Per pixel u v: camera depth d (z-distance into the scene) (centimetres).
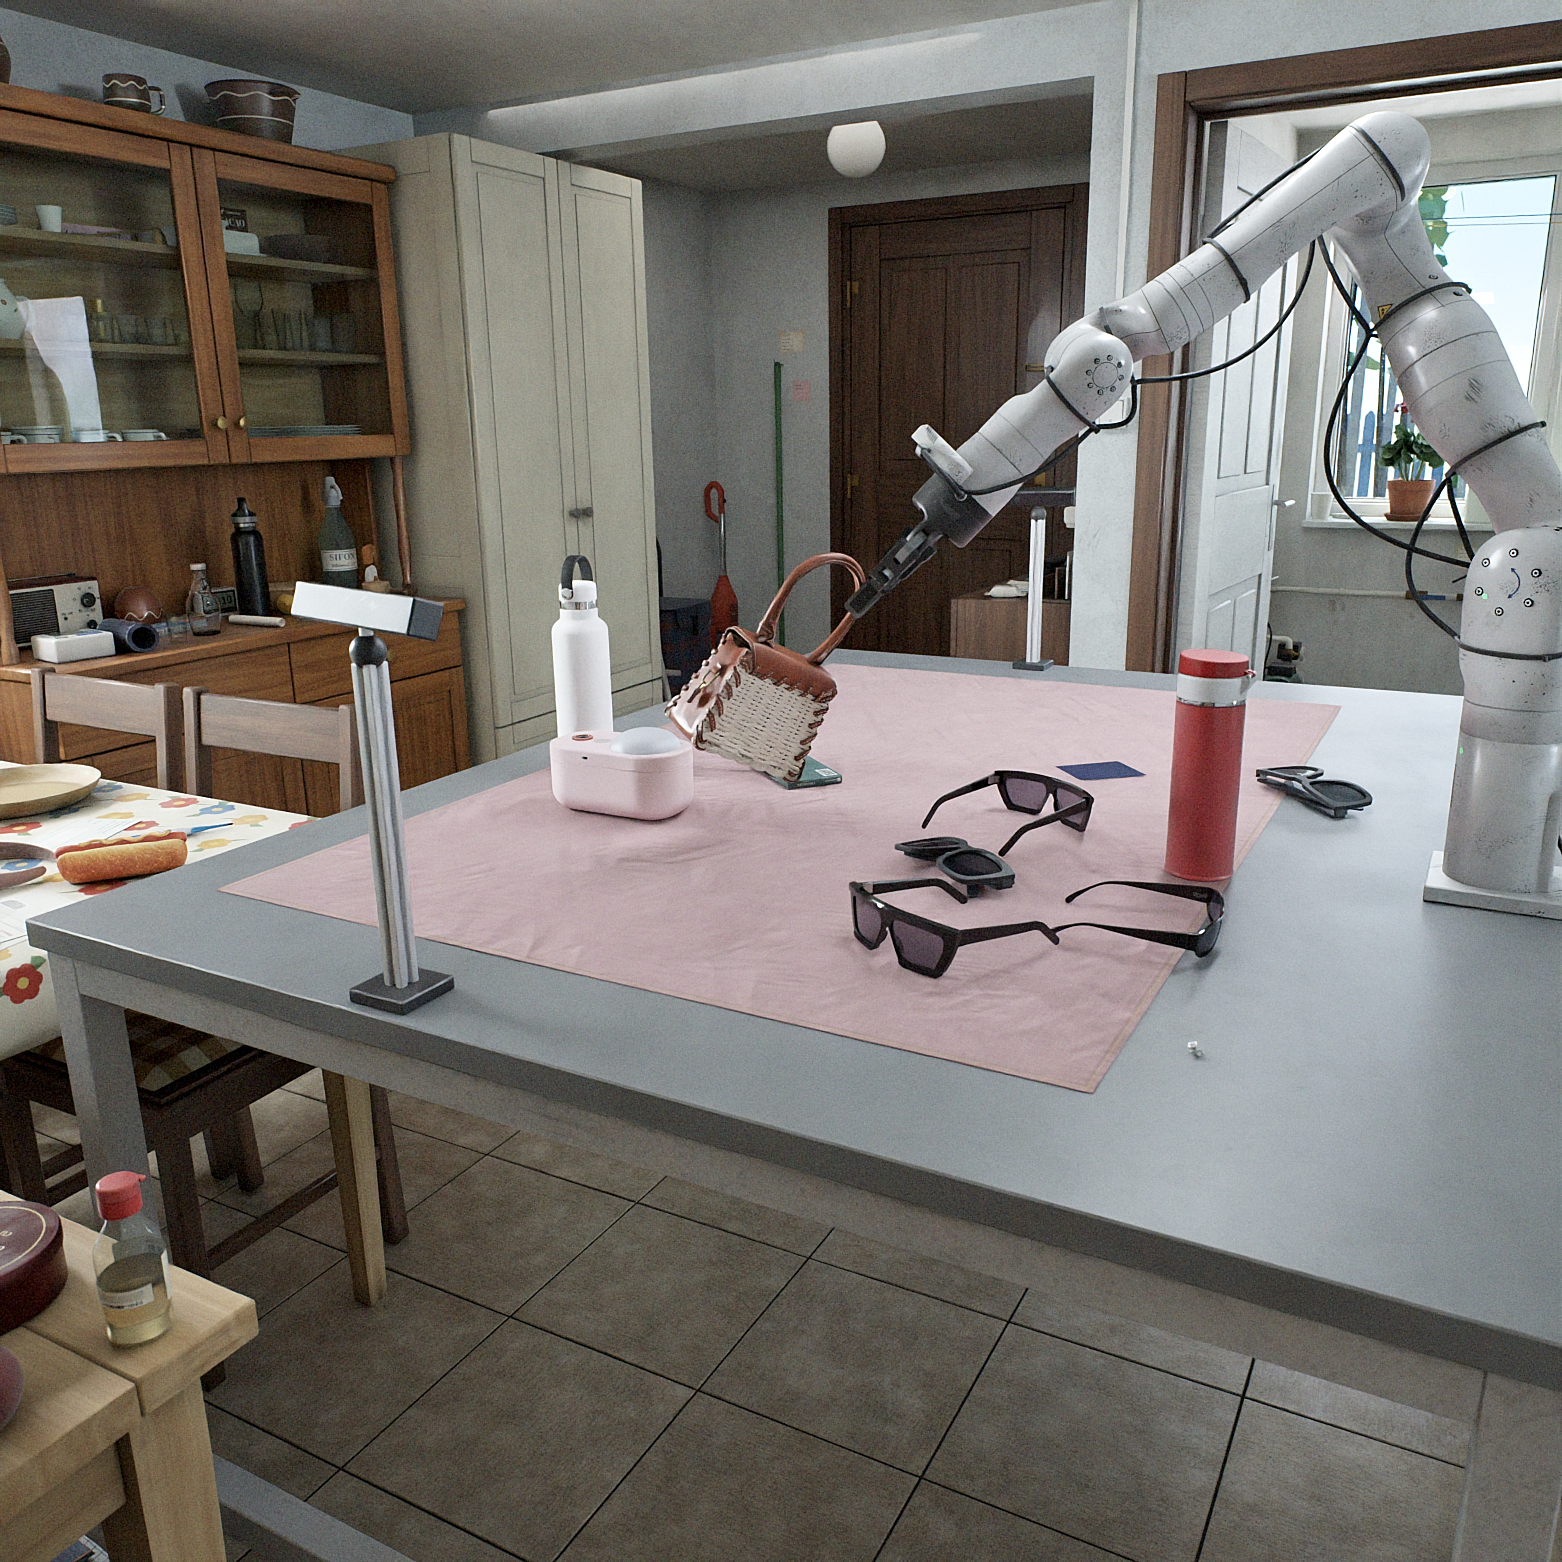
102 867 162.8
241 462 297.1
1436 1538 155.9
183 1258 176.8
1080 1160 82.0
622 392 386.9
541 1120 98.6
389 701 100.9
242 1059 182.0
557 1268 208.4
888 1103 89.2
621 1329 194.2
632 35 295.7
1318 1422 174.1
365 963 113.9
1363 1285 69.9
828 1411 177.5
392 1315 198.1
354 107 350.3
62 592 280.0
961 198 456.8
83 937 121.2
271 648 295.7
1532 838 120.1
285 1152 243.1
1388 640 467.9
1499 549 116.0
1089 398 127.5
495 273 334.1
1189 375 132.5
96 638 263.4
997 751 181.5
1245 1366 184.5
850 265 483.7
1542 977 107.2
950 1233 82.9
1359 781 164.4
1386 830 145.1
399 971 105.5
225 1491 137.6
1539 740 117.6
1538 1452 68.1
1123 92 279.2
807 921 121.4
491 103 354.9
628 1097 92.3
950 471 127.3
